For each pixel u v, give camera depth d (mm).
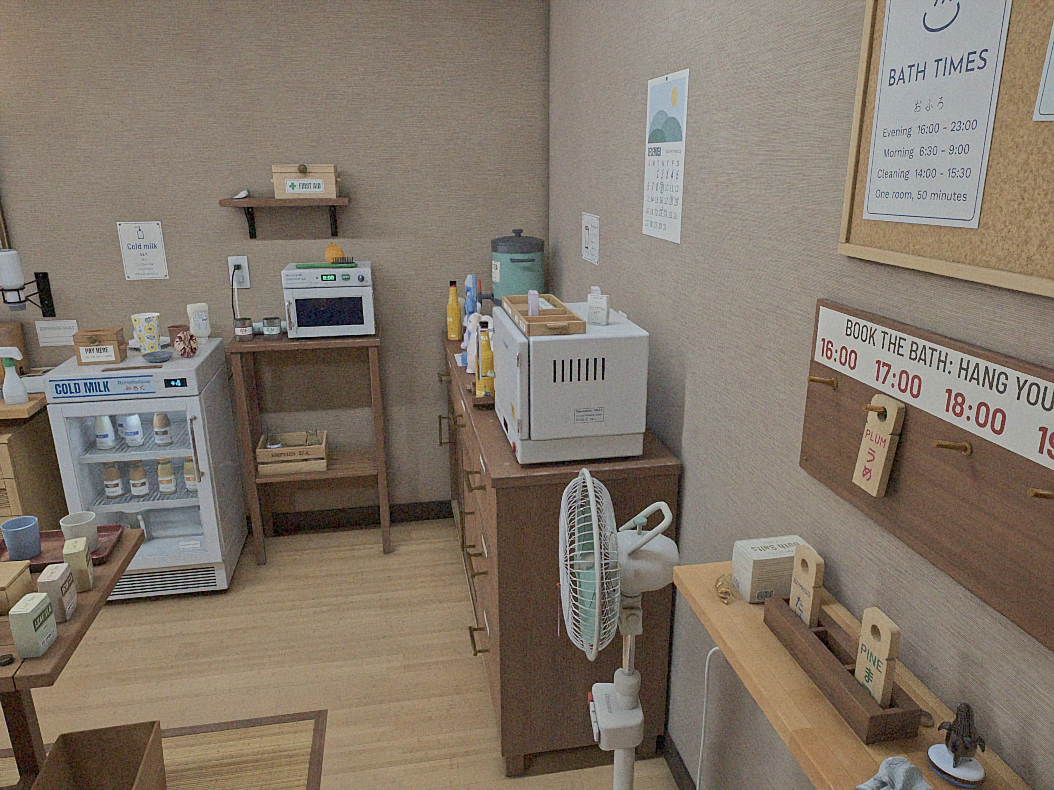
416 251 3004
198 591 2801
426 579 2870
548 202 3038
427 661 2400
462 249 3033
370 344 2789
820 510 1194
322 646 2478
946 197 871
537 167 2990
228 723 2141
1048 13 726
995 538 821
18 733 1705
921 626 974
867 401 1030
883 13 961
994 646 854
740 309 1426
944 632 933
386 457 3234
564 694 1888
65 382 2432
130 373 2459
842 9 1060
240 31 2675
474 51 2827
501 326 1835
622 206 2099
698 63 1546
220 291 2919
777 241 1276
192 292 2903
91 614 1385
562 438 1700
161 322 2915
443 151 2911
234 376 2749
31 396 2548
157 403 2498
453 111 2875
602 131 2246
